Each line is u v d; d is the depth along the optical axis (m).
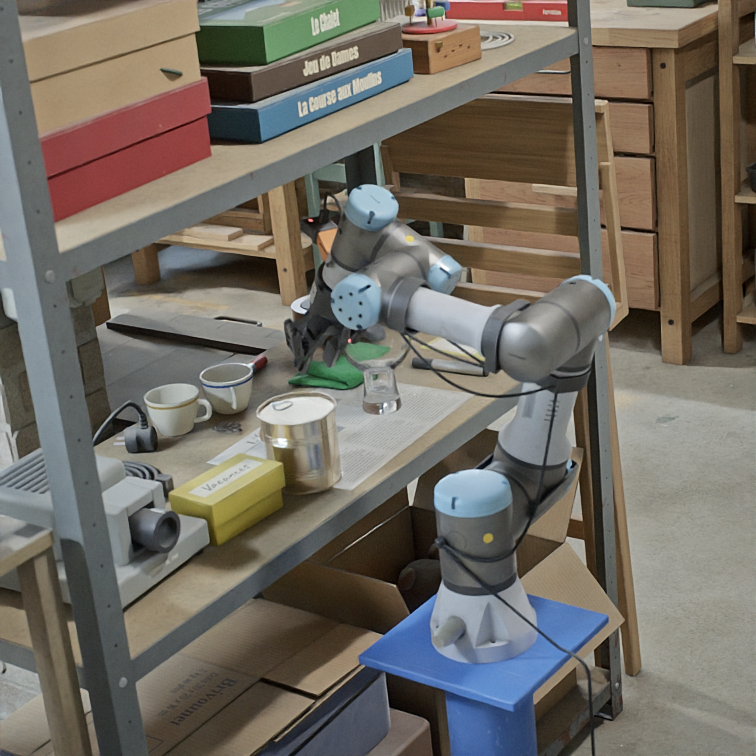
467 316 1.889
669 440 3.994
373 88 2.202
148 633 1.918
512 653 1.984
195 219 1.850
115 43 1.831
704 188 4.473
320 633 2.480
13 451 2.341
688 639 3.170
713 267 4.597
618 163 4.270
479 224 2.789
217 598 1.981
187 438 2.425
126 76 1.857
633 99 4.207
